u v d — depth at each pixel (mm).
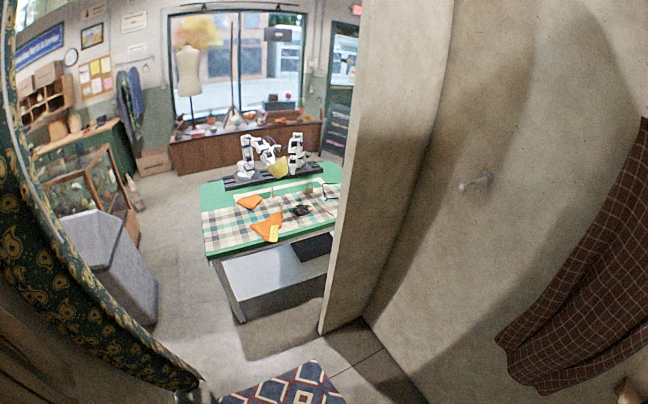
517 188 426
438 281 730
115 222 897
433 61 492
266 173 1331
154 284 1235
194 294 1329
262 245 912
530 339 327
